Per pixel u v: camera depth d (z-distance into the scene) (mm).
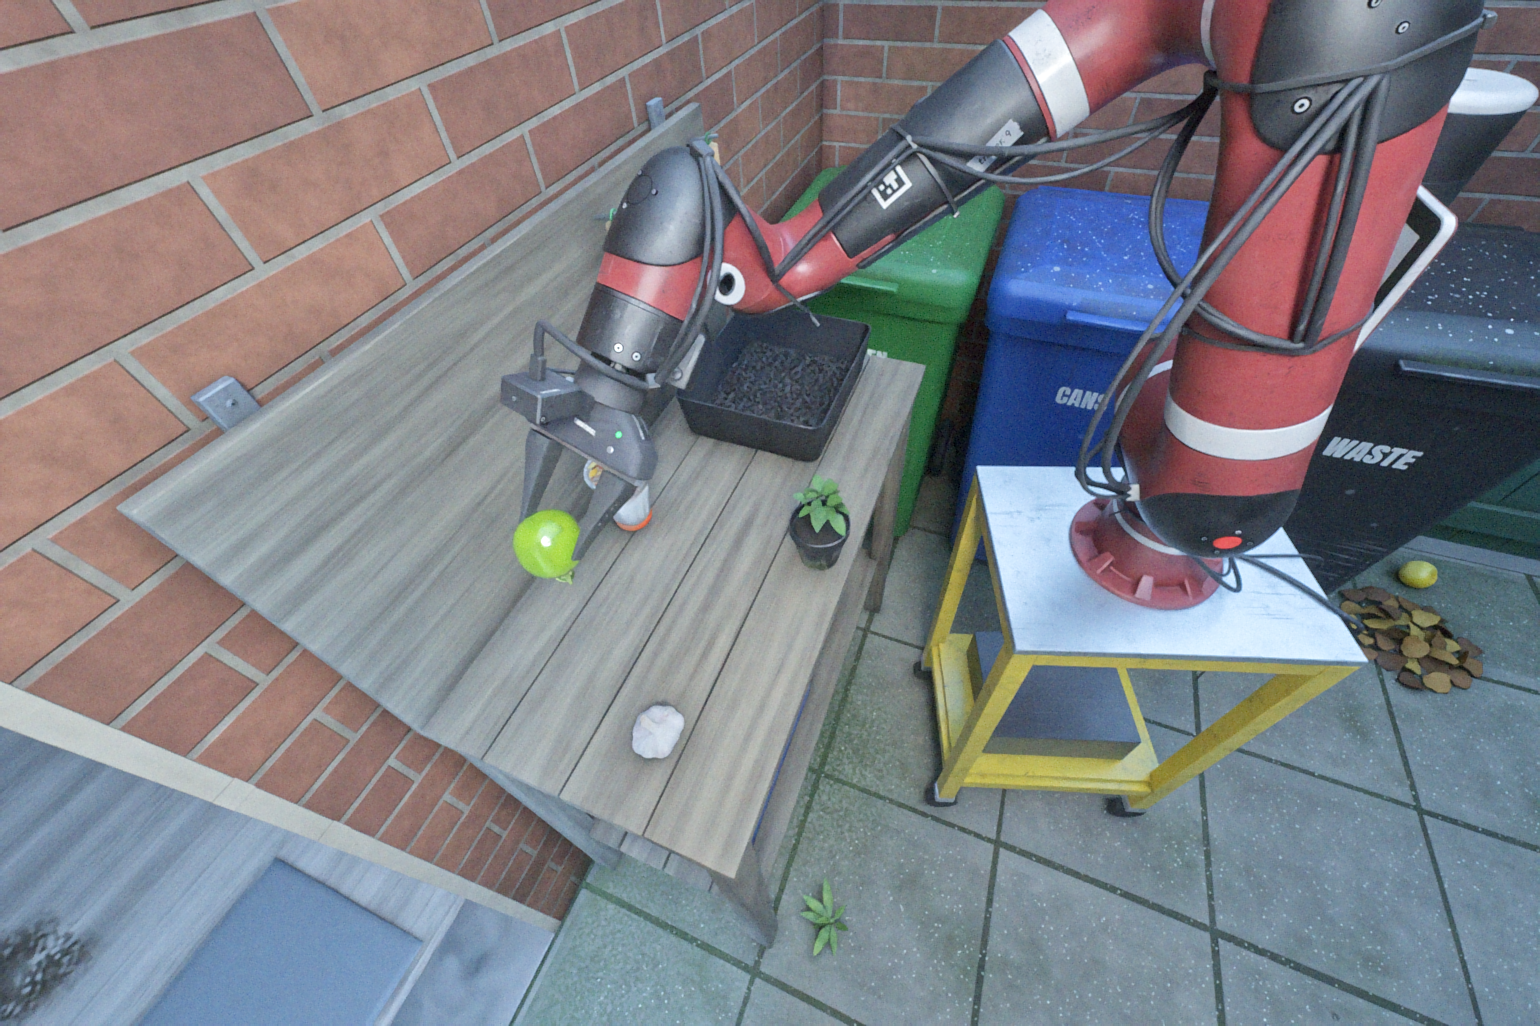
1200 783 1440
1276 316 403
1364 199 354
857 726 1559
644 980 1240
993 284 1186
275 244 498
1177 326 382
